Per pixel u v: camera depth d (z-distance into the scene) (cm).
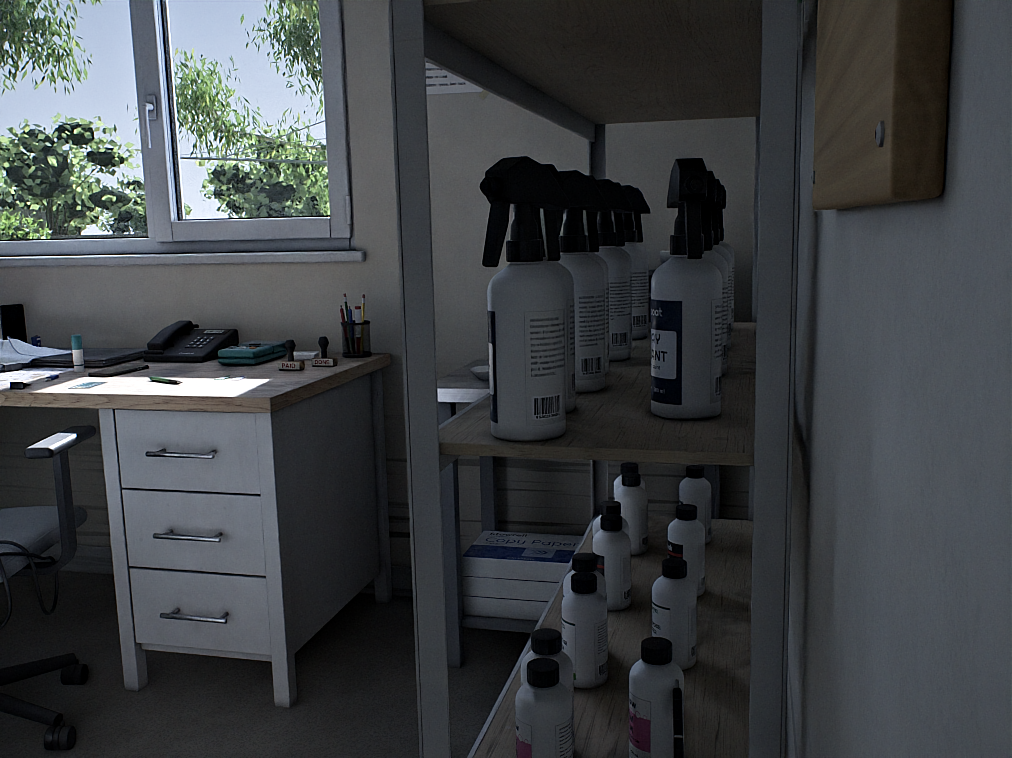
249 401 207.1
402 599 284.9
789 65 76.7
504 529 277.2
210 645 224.2
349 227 279.4
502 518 276.8
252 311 285.3
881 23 29.8
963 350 24.6
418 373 88.6
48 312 302.6
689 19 91.7
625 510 173.7
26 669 224.1
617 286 136.9
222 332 277.5
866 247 45.3
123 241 300.4
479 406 107.1
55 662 230.1
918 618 30.3
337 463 249.4
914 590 31.1
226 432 213.9
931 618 28.2
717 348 96.8
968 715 23.4
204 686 233.4
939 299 27.8
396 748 203.6
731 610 149.3
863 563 44.4
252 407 207.2
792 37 76.3
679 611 128.1
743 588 158.0
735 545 178.9
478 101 258.7
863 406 45.5
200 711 221.3
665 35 99.4
